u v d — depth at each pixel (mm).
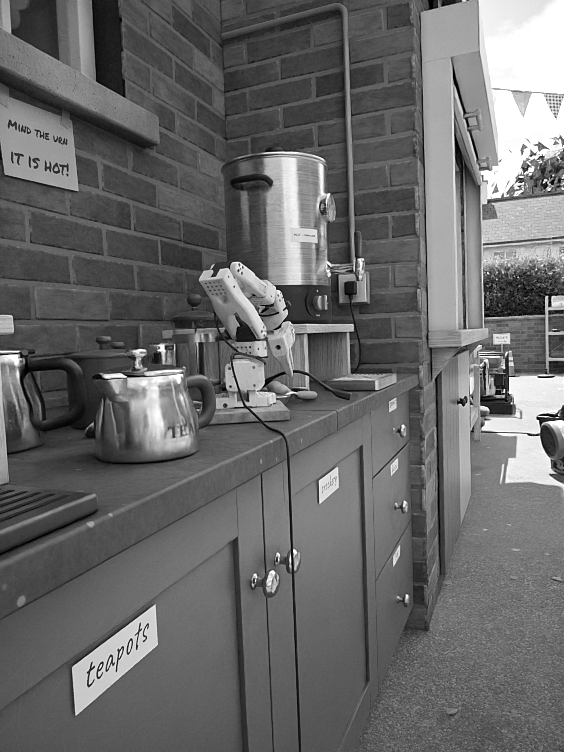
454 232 1750
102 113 1266
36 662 403
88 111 1233
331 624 1040
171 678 570
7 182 1085
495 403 6086
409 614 1783
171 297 1595
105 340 891
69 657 433
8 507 403
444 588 2055
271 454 708
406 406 1673
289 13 1777
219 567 662
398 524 1554
